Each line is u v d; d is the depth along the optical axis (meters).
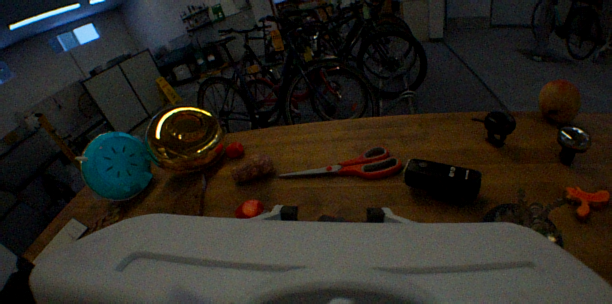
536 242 0.081
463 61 2.844
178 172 0.451
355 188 0.364
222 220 0.102
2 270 0.167
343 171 0.386
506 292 0.059
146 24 5.469
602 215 0.221
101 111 3.339
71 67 4.277
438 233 0.093
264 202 0.386
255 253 0.077
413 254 0.078
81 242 0.062
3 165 1.504
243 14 5.084
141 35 5.720
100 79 3.264
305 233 0.093
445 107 2.024
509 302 0.051
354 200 0.347
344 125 0.514
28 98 3.424
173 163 0.431
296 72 1.571
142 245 0.076
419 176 0.301
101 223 0.429
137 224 0.090
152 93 4.370
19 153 1.652
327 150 0.456
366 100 1.956
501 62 2.641
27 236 2.164
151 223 0.094
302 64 1.542
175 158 0.429
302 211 0.353
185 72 5.912
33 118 3.563
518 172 0.310
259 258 0.074
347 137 0.475
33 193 1.807
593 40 2.939
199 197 0.416
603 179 0.256
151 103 4.366
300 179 0.409
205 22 5.097
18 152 1.643
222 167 0.500
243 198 0.406
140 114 4.132
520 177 0.303
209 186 0.458
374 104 1.541
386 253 0.079
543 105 0.364
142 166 0.483
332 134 0.496
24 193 1.706
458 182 0.274
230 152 0.501
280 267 0.072
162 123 0.438
